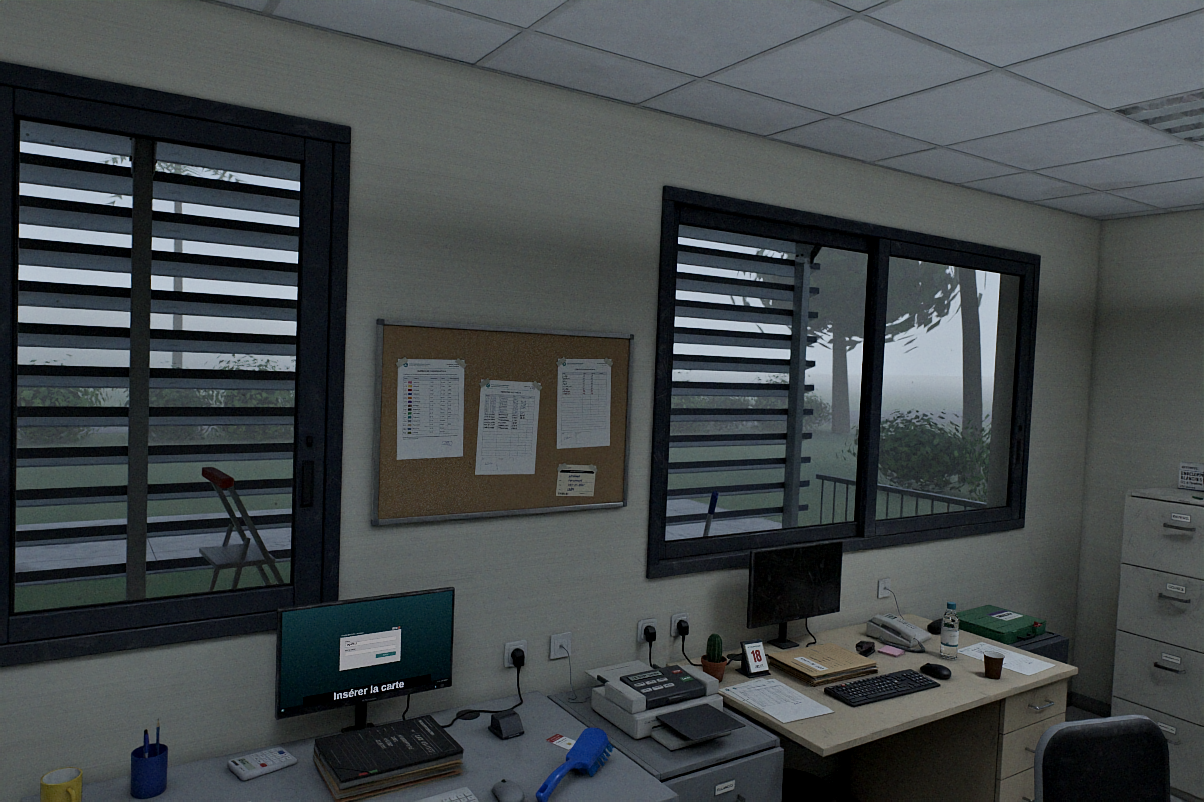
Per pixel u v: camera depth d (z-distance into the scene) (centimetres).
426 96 243.2
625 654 293.9
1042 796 206.4
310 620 220.5
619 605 291.2
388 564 244.8
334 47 228.3
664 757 233.7
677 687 256.6
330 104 228.6
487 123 254.1
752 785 240.6
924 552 383.9
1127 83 243.1
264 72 219.0
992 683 294.6
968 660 317.4
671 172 293.1
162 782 200.8
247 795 201.6
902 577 376.1
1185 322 418.1
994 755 296.9
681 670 267.7
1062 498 446.8
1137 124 280.6
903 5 197.4
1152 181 360.3
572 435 275.1
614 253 281.9
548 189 266.8
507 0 203.2
